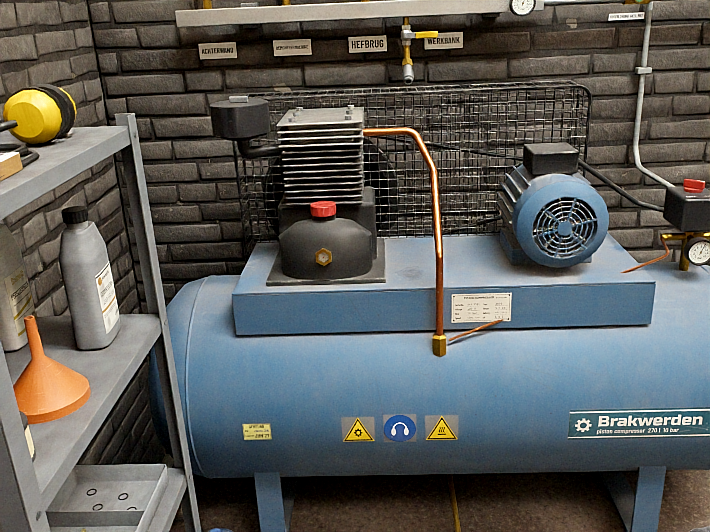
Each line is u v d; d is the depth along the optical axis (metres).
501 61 1.813
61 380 1.004
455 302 1.445
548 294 1.433
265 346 1.484
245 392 1.468
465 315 1.455
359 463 1.535
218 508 1.831
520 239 1.429
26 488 0.794
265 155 1.490
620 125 1.864
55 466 0.883
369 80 1.840
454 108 1.862
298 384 1.463
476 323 1.462
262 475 1.582
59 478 0.882
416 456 1.512
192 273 2.060
